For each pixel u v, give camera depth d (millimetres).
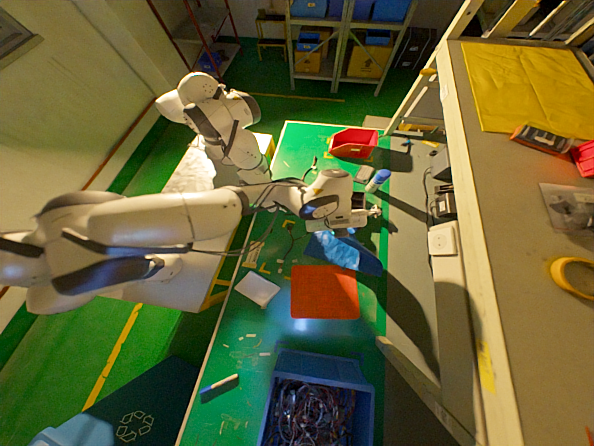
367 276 795
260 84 2545
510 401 262
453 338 371
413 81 2547
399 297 762
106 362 1311
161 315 1426
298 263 819
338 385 522
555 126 466
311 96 2437
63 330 1391
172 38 2018
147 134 2004
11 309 1297
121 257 263
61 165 1402
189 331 1382
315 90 2486
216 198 298
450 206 828
